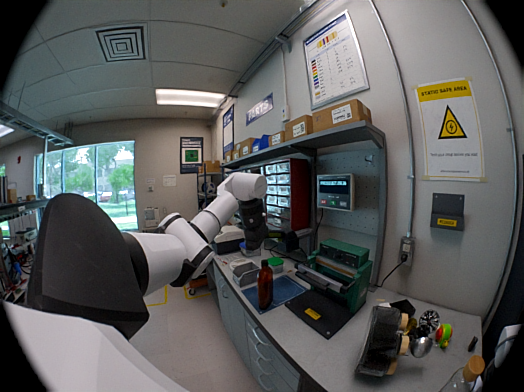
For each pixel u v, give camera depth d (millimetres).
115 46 817
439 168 446
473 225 306
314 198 1058
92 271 67
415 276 536
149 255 178
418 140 519
